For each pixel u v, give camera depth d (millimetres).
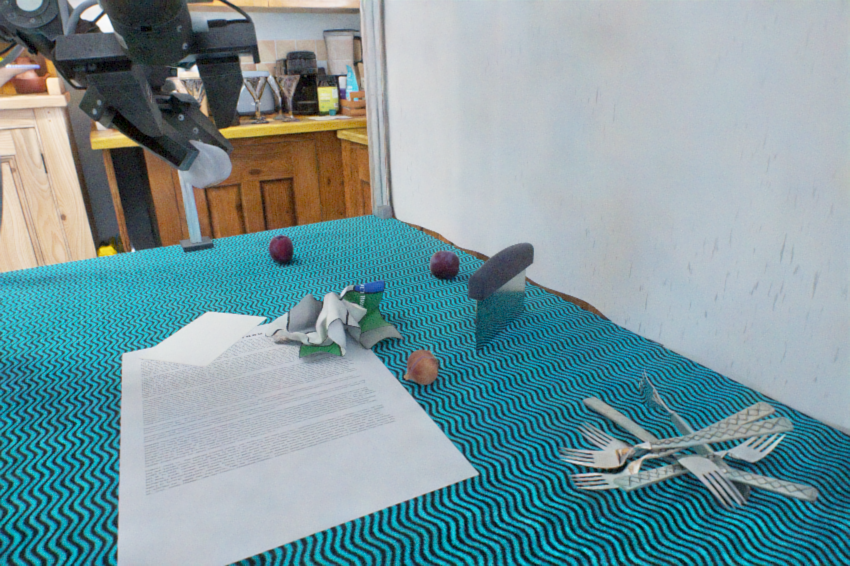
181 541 452
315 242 1208
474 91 1017
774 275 601
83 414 624
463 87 1032
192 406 633
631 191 732
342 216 2438
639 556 426
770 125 575
